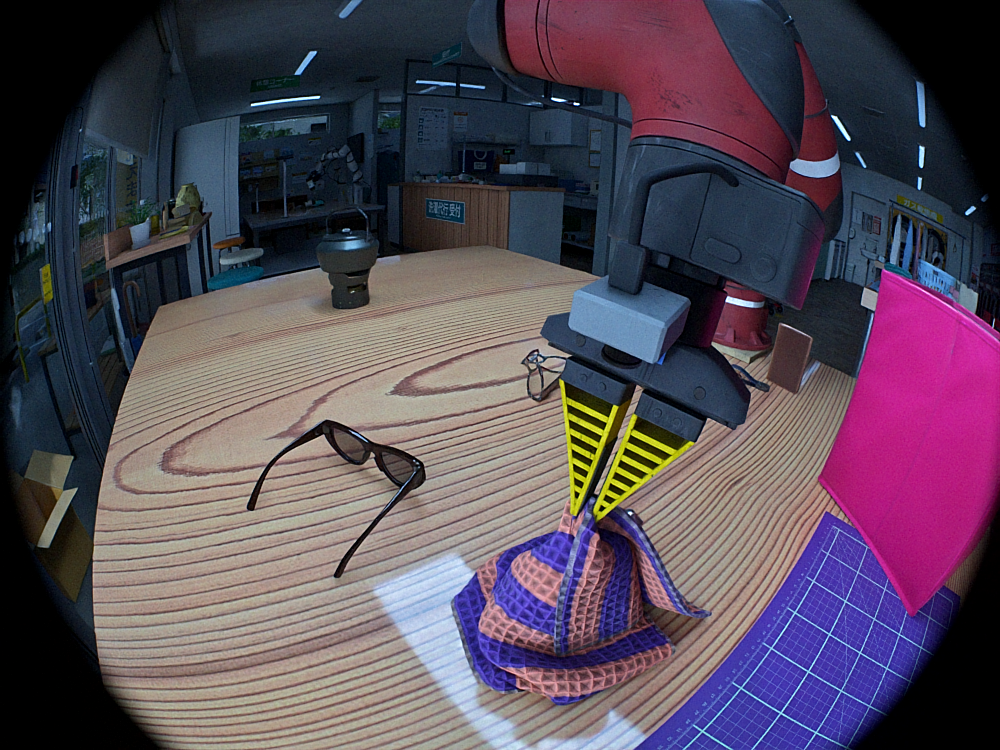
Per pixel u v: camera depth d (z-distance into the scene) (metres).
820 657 0.218
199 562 0.302
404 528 0.389
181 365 0.674
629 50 0.159
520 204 3.494
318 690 0.221
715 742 0.177
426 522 0.399
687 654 0.262
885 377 0.327
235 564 0.313
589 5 0.151
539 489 0.451
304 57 3.366
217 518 0.360
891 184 5.077
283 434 0.510
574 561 0.237
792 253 0.147
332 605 0.298
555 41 0.174
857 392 0.377
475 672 0.254
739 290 0.787
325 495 0.419
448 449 0.508
